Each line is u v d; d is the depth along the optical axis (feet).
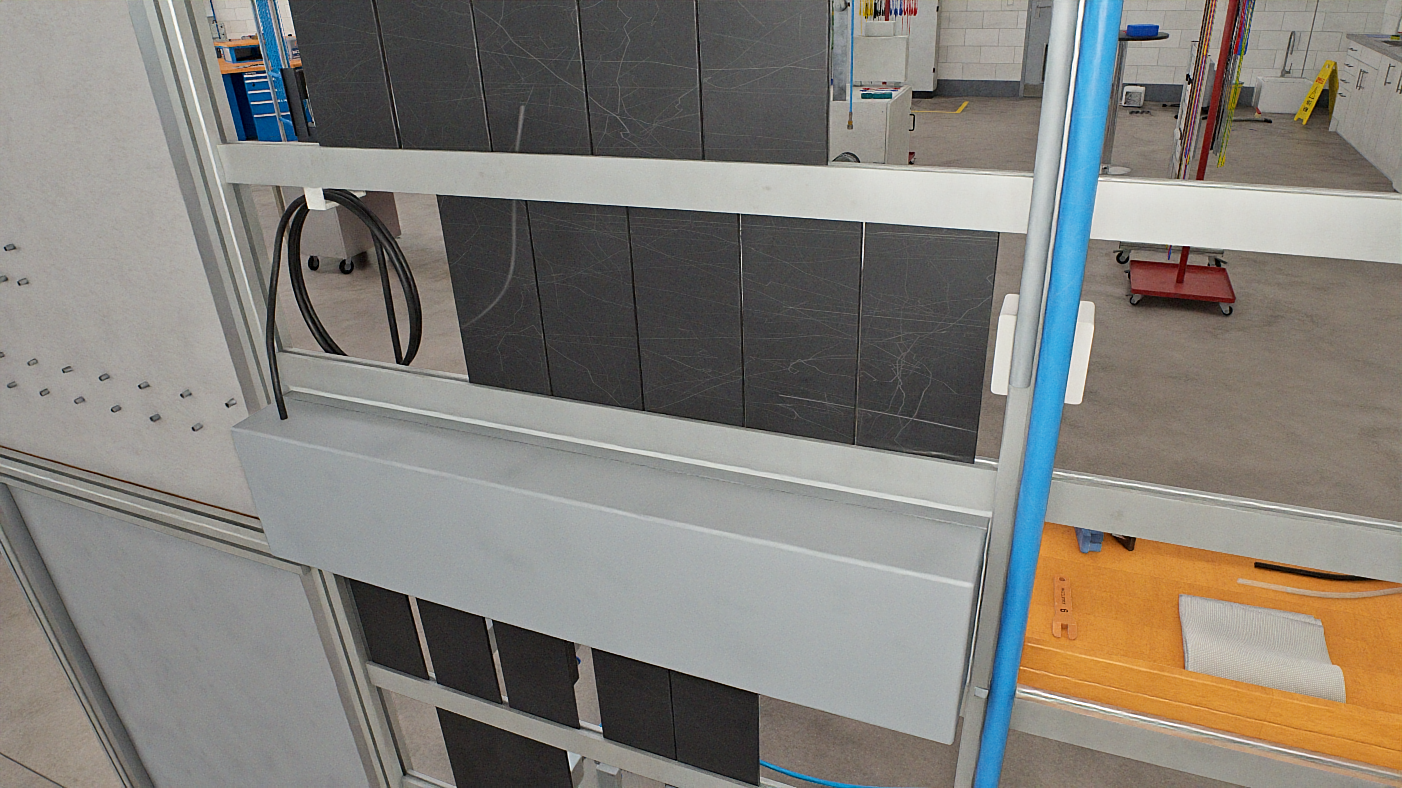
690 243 2.436
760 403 2.575
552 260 2.645
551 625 2.914
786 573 2.414
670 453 2.761
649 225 2.462
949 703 2.389
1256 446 10.944
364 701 4.124
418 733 7.528
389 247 2.987
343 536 3.164
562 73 2.361
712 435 2.666
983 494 2.390
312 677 4.415
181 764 5.652
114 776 7.206
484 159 2.554
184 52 2.797
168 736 5.530
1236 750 2.424
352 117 2.706
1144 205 1.919
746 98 2.193
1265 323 14.296
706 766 3.411
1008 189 2.020
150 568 4.611
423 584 3.097
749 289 2.426
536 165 2.493
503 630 3.539
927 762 7.005
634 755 3.524
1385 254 1.771
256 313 3.215
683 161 2.310
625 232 2.503
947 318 2.239
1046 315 2.020
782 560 2.400
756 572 2.456
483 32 2.400
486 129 2.533
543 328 2.783
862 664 2.451
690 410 2.686
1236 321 14.422
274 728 4.850
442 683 3.887
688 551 2.522
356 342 15.468
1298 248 1.833
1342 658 2.615
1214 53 31.679
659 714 3.383
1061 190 1.899
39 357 4.142
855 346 2.375
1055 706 2.610
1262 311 14.744
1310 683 2.452
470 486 2.770
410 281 3.046
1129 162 24.567
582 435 2.874
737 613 2.554
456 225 2.731
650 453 2.826
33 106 3.355
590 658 8.255
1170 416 11.732
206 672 4.887
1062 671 2.620
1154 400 12.151
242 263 3.127
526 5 2.315
